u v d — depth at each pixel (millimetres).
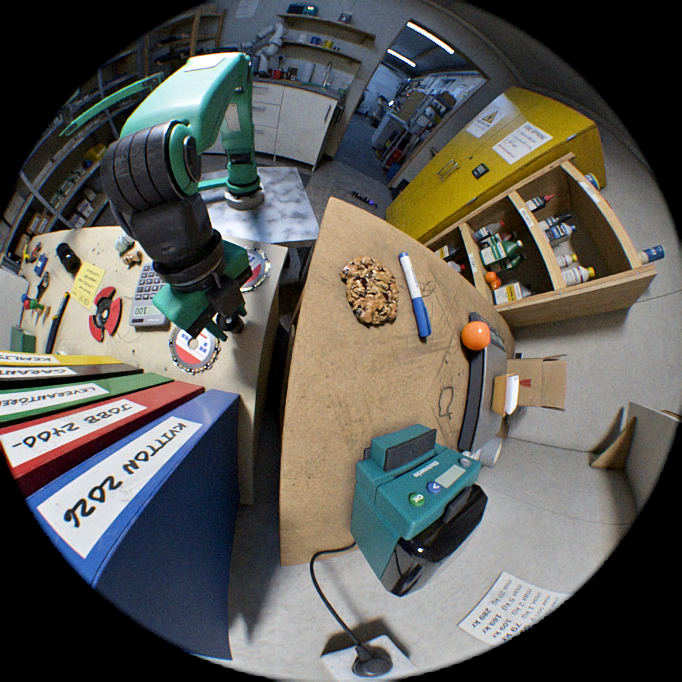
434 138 863
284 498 116
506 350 458
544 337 425
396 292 195
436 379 223
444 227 808
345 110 762
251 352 262
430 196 848
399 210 1240
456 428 241
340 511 134
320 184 1308
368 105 2558
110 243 127
